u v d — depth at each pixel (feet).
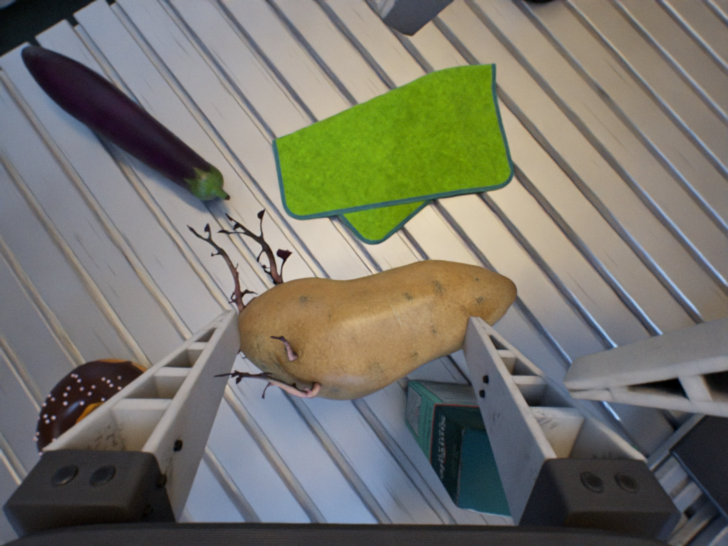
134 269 1.226
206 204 1.302
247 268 1.236
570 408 0.353
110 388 1.037
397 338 0.485
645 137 1.368
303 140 1.276
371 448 1.168
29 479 0.268
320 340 0.474
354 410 1.183
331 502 1.140
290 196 1.270
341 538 0.220
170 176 1.161
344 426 1.175
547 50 1.401
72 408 1.033
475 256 1.313
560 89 1.379
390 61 1.369
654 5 1.449
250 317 0.531
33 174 1.254
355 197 1.271
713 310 1.278
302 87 1.340
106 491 0.263
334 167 1.284
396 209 1.278
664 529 0.279
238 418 1.167
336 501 1.141
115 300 1.204
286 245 1.252
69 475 0.269
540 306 1.256
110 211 1.246
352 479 1.189
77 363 1.183
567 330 1.248
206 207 1.264
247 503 1.167
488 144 1.319
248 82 1.334
